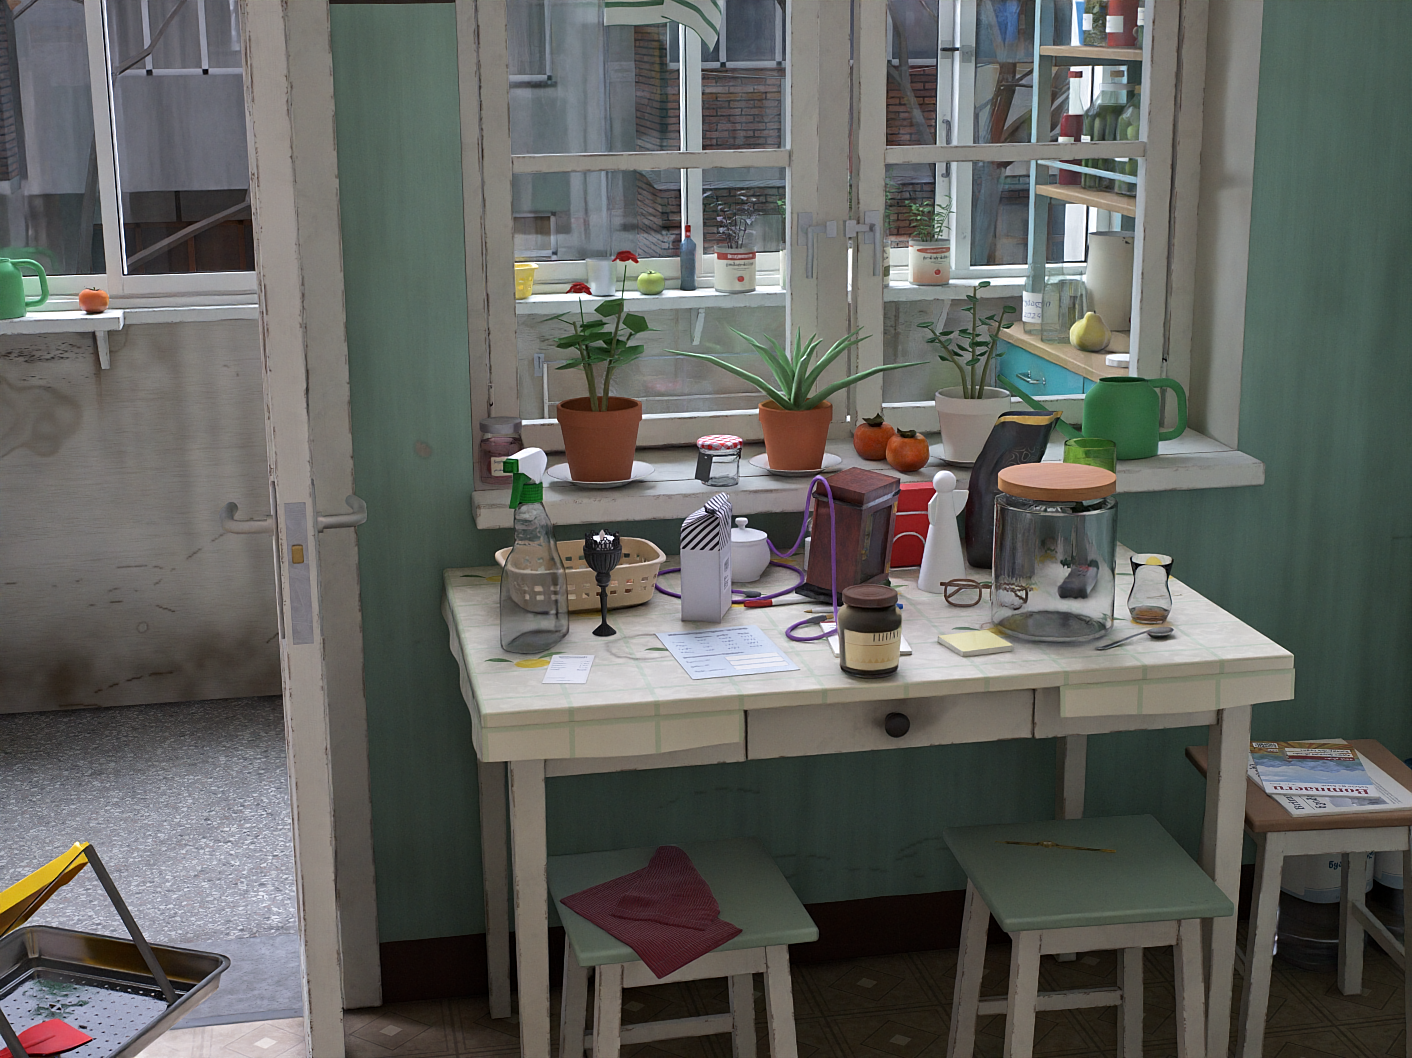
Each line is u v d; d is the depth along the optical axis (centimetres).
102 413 468.0
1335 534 350.5
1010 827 296.2
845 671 267.2
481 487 322.1
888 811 347.3
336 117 302.2
